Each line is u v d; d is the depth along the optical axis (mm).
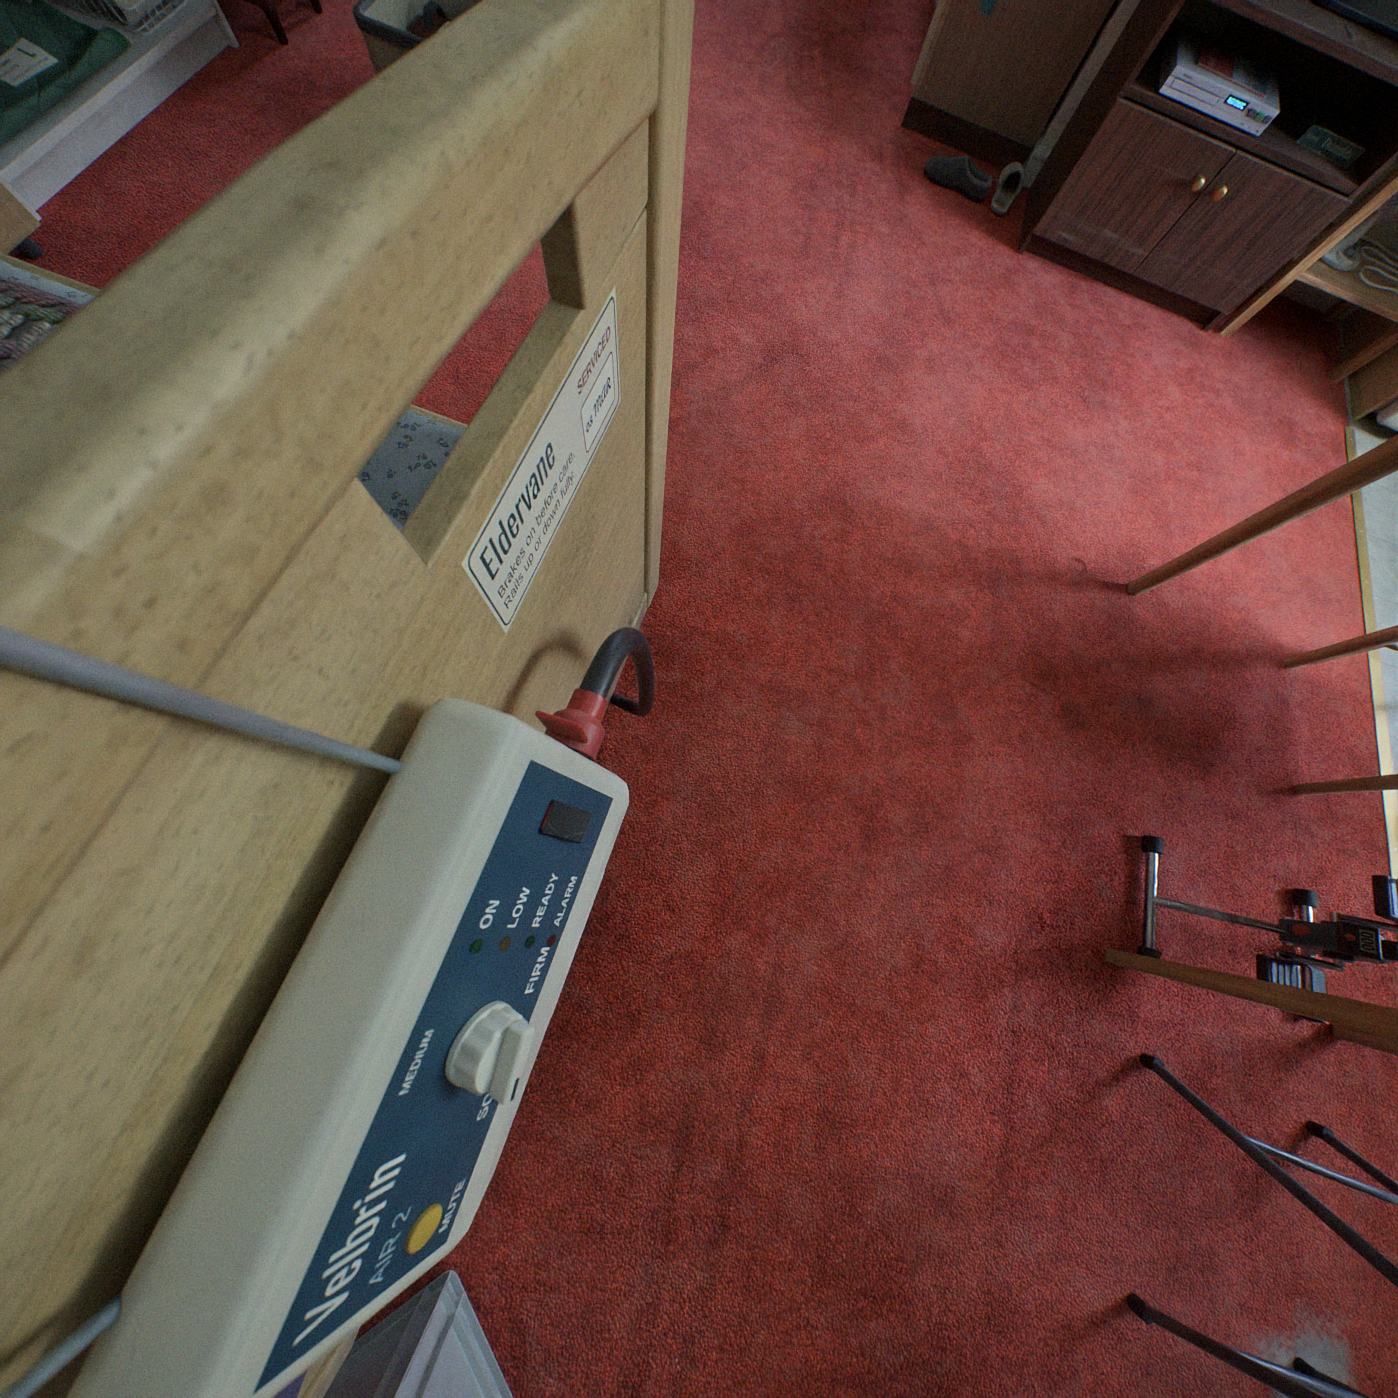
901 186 1636
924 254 1563
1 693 82
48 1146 124
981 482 1347
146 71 1230
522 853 224
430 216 133
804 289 1442
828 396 1347
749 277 1422
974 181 1626
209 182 1230
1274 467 1543
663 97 241
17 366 90
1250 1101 1013
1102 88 1400
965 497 1325
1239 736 1251
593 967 901
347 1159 170
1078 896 1075
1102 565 1333
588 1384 752
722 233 1453
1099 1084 978
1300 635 1373
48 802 94
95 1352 143
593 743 313
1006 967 1011
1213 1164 970
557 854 249
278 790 158
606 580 478
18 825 91
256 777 148
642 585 680
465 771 198
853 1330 817
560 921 263
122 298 97
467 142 138
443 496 207
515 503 247
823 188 1575
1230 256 1482
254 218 109
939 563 1255
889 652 1165
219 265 103
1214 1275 919
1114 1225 916
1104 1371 854
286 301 107
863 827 1044
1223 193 1358
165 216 1186
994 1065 958
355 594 162
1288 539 1467
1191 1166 963
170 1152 167
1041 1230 896
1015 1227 891
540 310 1278
